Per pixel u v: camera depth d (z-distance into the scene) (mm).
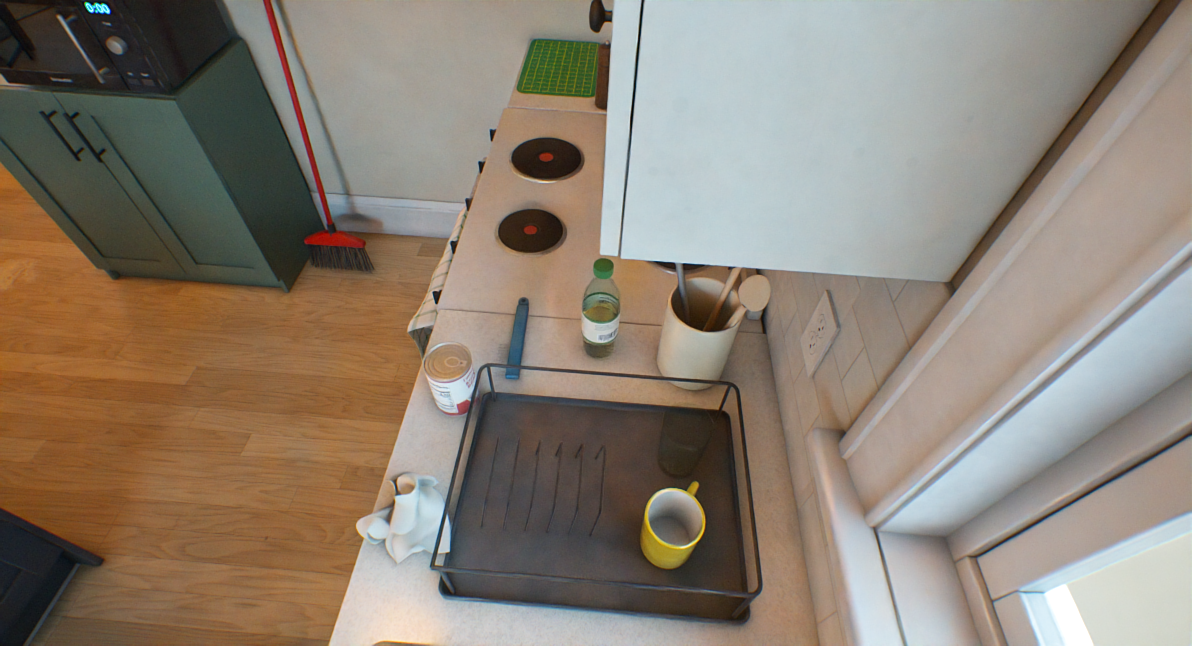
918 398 528
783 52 370
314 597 1571
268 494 1758
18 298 2248
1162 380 379
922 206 454
